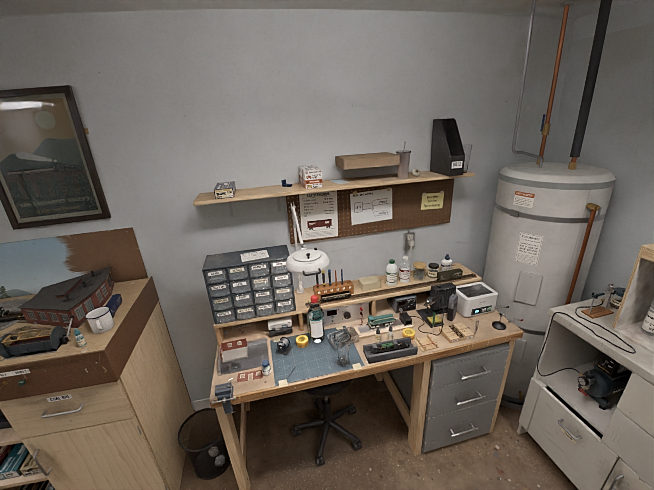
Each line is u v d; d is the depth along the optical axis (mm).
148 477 1403
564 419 1433
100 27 1245
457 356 1472
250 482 1621
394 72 1578
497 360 1532
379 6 1408
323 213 1747
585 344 1598
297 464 1700
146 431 1342
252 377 1314
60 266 1539
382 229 1870
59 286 1433
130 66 1319
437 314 1657
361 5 1384
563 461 1461
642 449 1100
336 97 1560
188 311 1801
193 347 1895
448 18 1540
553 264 1572
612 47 1528
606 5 1254
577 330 1317
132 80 1339
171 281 1712
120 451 1311
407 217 1879
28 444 1196
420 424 1610
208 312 1832
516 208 1610
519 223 1613
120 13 1244
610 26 1520
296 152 1614
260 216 1694
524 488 1505
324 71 1504
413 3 1388
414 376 1572
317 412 2009
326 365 1358
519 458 1645
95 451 1282
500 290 1806
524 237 1609
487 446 1723
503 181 1680
